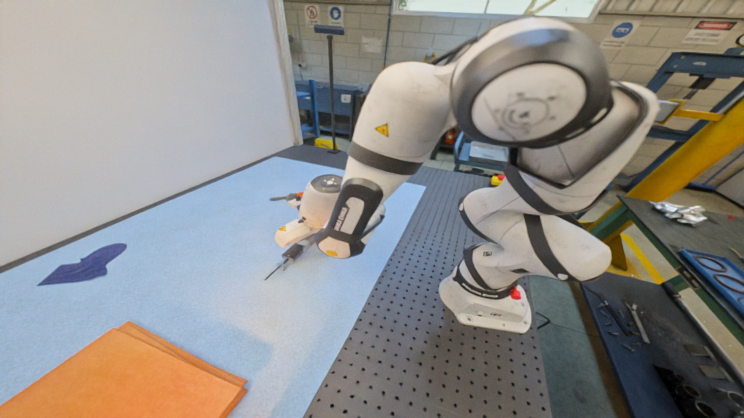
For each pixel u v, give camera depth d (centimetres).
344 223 38.3
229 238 75.7
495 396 45.1
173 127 86.3
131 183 80.8
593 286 140.7
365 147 30.5
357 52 344.7
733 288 73.9
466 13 284.5
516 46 15.3
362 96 312.0
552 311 143.1
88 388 38.3
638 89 21.5
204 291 59.2
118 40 66.2
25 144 58.3
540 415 43.2
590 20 253.7
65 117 62.5
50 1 54.4
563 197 29.0
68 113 62.7
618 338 114.1
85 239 71.0
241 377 44.5
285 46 115.2
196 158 98.1
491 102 17.1
